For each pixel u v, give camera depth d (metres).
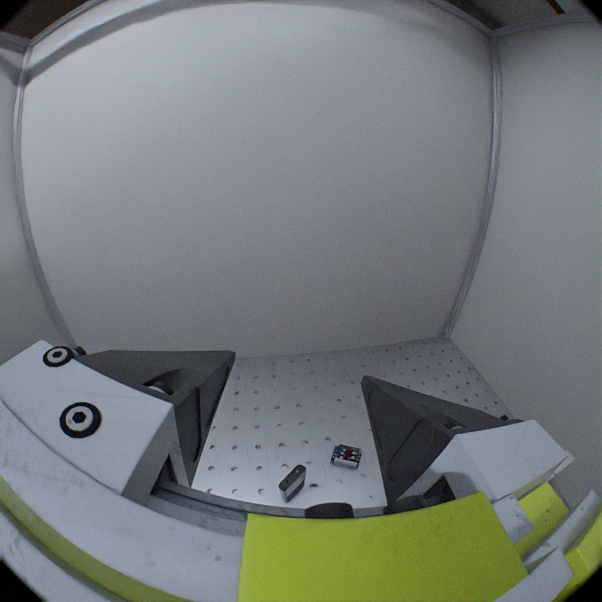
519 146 0.350
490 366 0.542
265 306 0.579
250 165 0.410
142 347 0.584
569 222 0.268
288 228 0.490
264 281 0.544
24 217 0.292
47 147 0.248
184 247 0.469
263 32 0.258
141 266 0.469
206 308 0.555
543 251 0.357
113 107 0.271
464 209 0.522
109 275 0.459
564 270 0.300
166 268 0.484
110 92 0.248
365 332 0.680
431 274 0.613
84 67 0.180
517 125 0.328
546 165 0.289
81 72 0.184
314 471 0.378
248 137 0.380
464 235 0.564
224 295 0.545
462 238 0.568
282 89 0.337
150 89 0.278
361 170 0.446
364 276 0.580
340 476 0.367
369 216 0.502
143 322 0.543
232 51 0.273
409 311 0.669
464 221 0.541
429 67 0.318
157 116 0.315
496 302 0.530
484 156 0.445
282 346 0.655
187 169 0.389
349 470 0.378
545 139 0.263
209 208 0.439
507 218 0.459
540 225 0.355
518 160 0.370
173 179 0.392
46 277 0.407
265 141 0.390
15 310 0.287
